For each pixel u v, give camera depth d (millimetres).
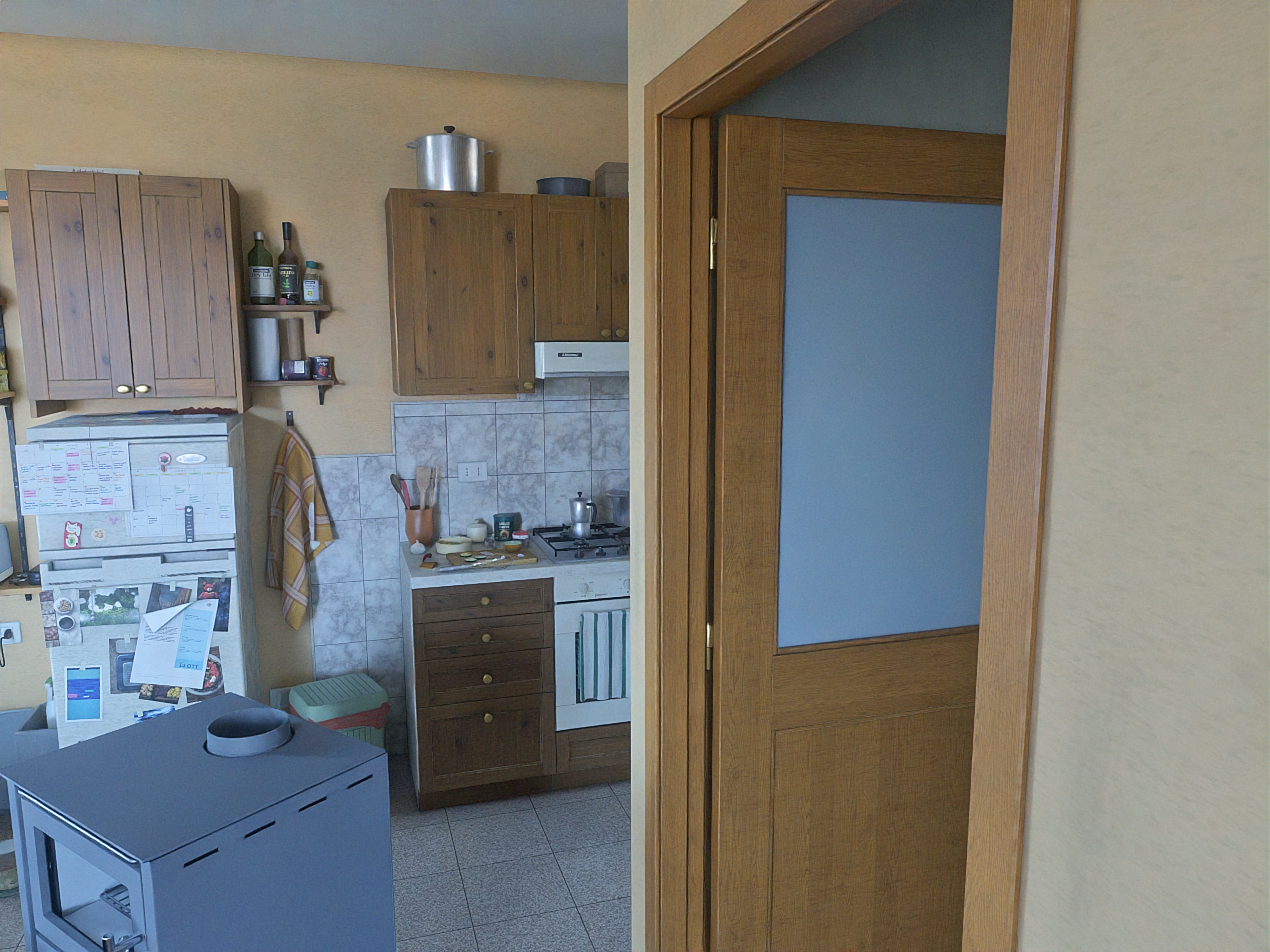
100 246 2938
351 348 3553
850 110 1908
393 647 3757
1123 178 717
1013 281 821
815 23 1185
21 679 3366
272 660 3627
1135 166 705
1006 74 2008
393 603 3732
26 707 3384
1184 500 679
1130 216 712
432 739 3274
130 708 2920
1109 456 743
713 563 1959
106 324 2975
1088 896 787
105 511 2819
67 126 3169
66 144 3176
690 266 1753
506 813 3348
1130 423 722
